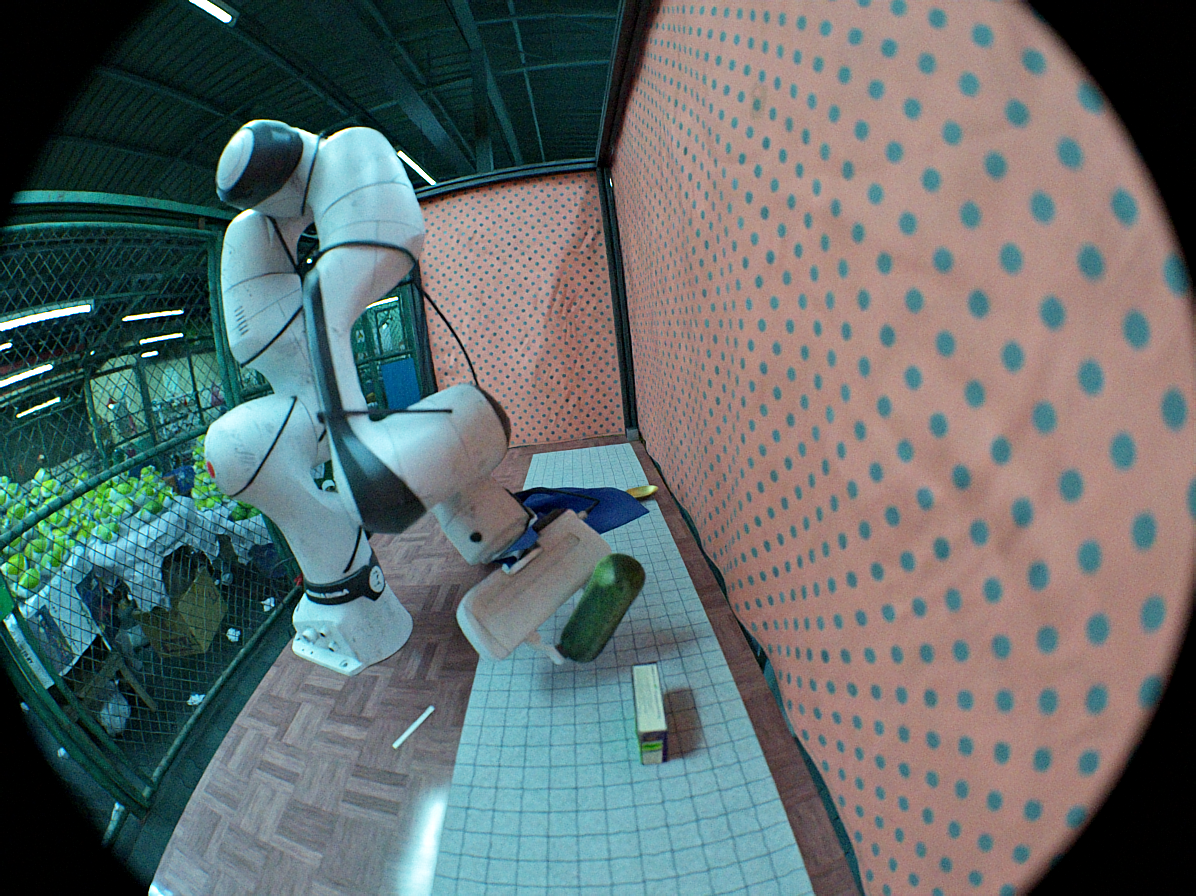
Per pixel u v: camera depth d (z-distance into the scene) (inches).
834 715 9.03
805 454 11.95
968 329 4.49
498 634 13.49
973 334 4.39
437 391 49.92
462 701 15.12
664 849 7.76
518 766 11.67
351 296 10.65
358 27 37.77
